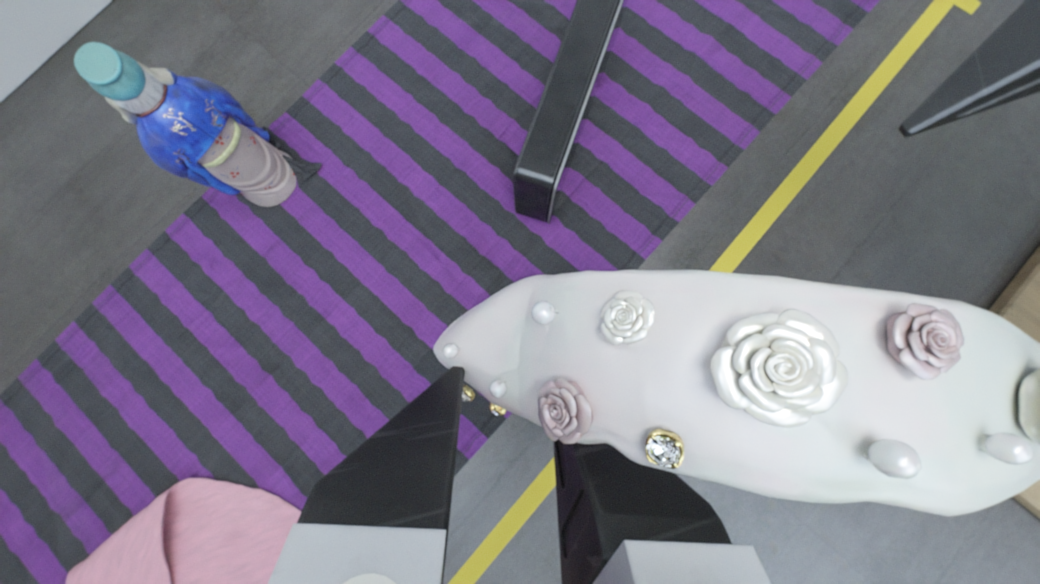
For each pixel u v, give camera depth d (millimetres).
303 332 262
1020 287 237
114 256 277
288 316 264
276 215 274
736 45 276
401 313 261
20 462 258
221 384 259
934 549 228
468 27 287
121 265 275
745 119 269
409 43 288
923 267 250
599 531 70
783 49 274
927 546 228
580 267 259
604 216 263
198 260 272
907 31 273
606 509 74
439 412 96
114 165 286
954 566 226
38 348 270
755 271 255
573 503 87
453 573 238
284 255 269
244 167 235
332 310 263
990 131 261
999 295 246
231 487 248
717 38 276
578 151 270
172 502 247
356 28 293
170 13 303
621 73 277
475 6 290
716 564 59
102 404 261
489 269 261
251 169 239
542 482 243
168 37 300
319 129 282
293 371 258
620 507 74
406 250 266
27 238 281
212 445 254
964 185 257
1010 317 234
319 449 250
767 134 267
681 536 71
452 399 102
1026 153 258
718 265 256
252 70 292
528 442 246
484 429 248
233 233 274
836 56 273
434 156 275
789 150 265
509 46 284
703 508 77
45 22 287
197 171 218
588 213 264
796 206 260
